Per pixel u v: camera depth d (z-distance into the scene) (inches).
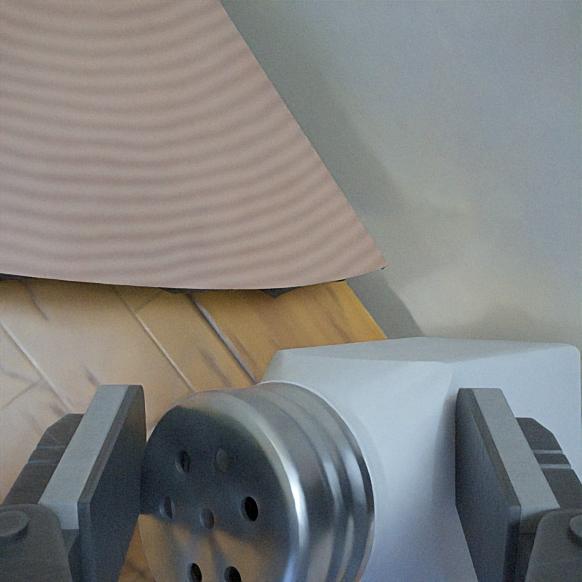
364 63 14.52
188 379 15.06
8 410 13.64
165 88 13.39
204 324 15.40
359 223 14.74
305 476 4.83
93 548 4.41
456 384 5.79
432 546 5.58
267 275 13.86
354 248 14.65
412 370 5.79
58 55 12.70
